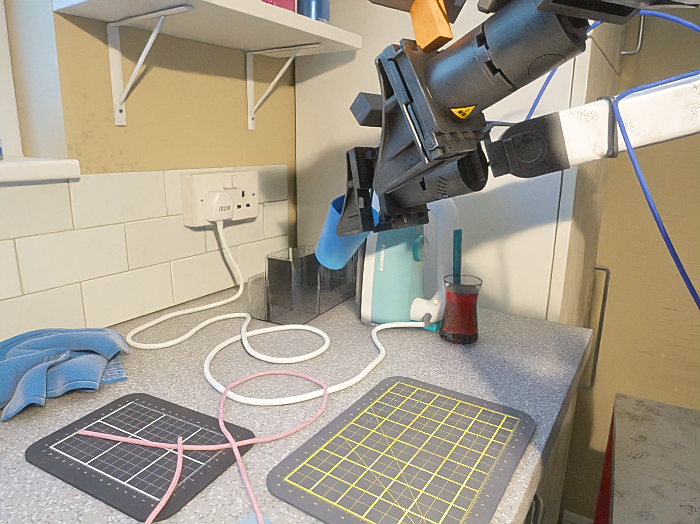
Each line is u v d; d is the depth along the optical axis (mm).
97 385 529
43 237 625
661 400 1244
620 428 636
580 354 652
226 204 807
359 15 881
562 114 464
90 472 401
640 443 603
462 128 394
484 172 507
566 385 567
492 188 809
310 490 386
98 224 686
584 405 1356
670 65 1099
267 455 434
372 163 587
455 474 407
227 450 435
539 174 480
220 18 639
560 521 1460
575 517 1416
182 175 788
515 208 794
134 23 667
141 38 707
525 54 325
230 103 868
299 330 724
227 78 854
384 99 404
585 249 964
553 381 577
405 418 491
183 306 819
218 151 861
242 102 892
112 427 466
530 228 787
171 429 465
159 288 789
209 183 802
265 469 415
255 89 915
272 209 993
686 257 1155
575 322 996
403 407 511
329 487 390
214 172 821
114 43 669
